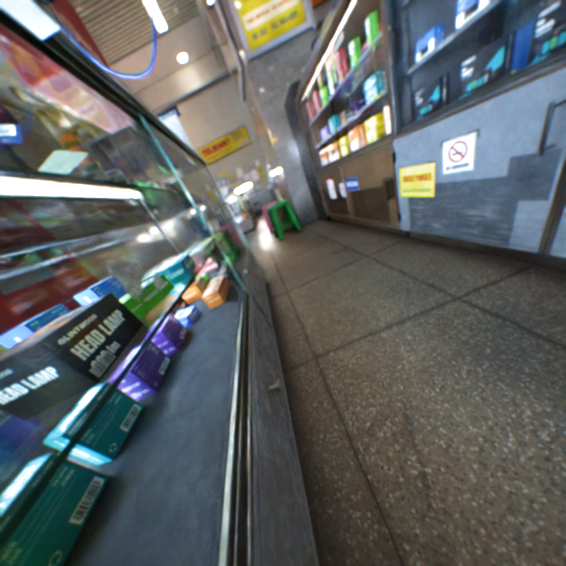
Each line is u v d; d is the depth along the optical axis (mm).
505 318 567
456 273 794
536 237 602
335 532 368
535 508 307
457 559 298
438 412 452
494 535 302
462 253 881
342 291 1015
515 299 603
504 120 558
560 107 460
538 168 536
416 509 352
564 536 280
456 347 556
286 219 2796
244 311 609
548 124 466
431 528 330
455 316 637
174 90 5736
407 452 418
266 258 2114
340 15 942
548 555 274
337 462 451
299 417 571
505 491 330
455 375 500
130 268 226
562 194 515
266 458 293
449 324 622
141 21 4035
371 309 820
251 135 6496
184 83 5701
